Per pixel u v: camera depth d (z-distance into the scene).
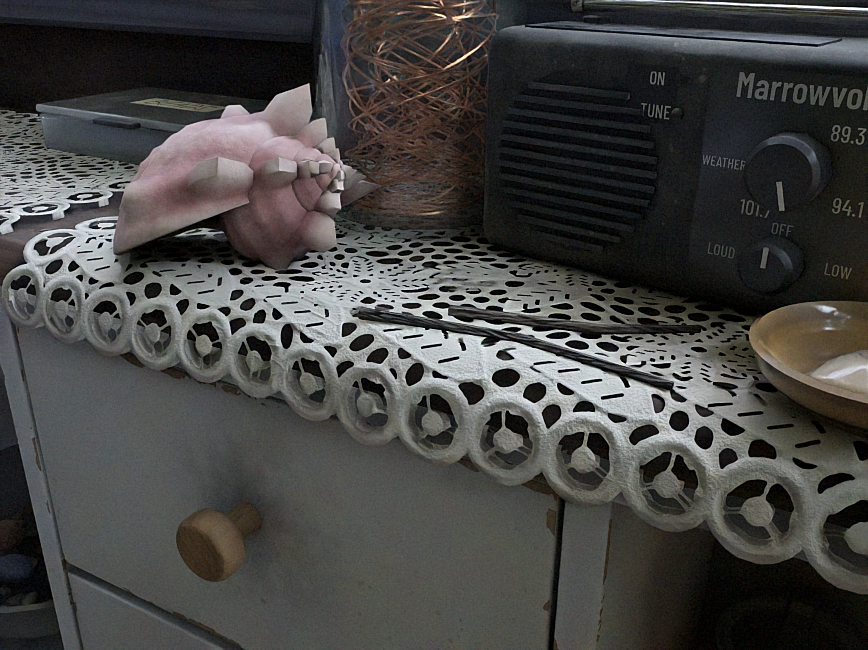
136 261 0.369
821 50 0.275
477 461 0.280
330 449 0.329
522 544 0.298
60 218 0.435
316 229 0.344
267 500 0.360
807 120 0.278
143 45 0.633
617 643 0.329
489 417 0.276
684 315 0.318
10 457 0.725
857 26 0.372
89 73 0.672
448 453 0.285
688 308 0.324
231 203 0.338
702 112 0.299
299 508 0.351
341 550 0.347
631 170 0.321
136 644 0.459
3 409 0.762
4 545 0.651
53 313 0.381
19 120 0.666
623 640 0.338
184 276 0.355
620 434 0.258
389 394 0.294
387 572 0.338
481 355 0.288
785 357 0.267
